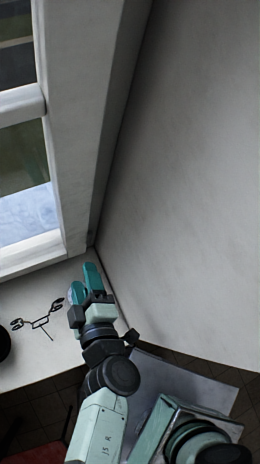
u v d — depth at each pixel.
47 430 1.388
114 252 0.627
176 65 0.192
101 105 0.249
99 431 0.293
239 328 0.234
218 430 0.507
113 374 0.372
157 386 0.767
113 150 0.386
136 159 0.331
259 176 0.159
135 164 0.340
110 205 0.520
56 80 0.196
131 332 0.506
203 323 0.305
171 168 0.260
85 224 0.569
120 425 0.315
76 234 0.607
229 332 0.253
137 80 0.257
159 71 0.216
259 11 0.107
